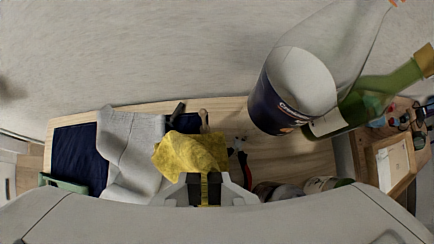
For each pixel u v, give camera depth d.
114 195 0.235
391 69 0.227
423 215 0.694
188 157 0.152
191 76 0.271
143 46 0.179
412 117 0.331
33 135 0.403
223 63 0.244
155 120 0.299
